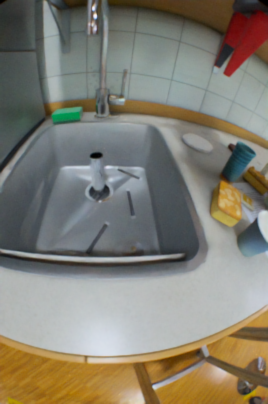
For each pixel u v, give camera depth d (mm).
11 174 218
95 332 108
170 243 282
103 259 194
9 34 83
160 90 404
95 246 336
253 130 504
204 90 389
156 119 449
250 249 159
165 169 315
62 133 383
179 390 414
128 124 387
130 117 432
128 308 128
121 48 275
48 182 394
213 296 138
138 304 131
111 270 148
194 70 330
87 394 368
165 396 387
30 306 110
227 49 96
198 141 359
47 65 277
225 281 150
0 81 139
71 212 385
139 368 347
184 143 356
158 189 370
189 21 180
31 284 125
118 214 400
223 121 480
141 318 122
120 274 146
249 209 234
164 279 151
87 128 384
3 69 130
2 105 174
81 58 286
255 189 283
